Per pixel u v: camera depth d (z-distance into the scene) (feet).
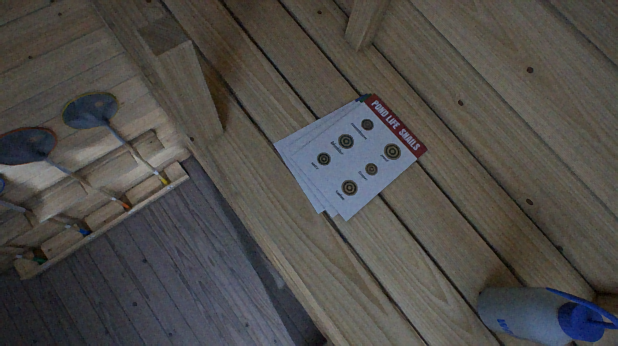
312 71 2.064
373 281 1.733
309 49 2.109
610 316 1.117
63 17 3.205
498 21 1.434
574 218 1.705
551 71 1.375
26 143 4.117
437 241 1.834
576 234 1.754
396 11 1.871
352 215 1.808
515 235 1.896
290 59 2.071
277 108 1.963
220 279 6.733
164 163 6.891
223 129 1.886
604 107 1.292
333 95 2.031
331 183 1.848
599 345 2.112
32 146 4.197
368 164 1.906
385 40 2.083
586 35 1.203
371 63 2.130
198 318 6.482
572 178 1.583
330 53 2.118
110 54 3.887
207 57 2.012
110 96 4.370
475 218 1.899
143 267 6.639
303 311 6.732
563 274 1.860
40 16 3.067
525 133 1.649
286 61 2.064
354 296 1.700
